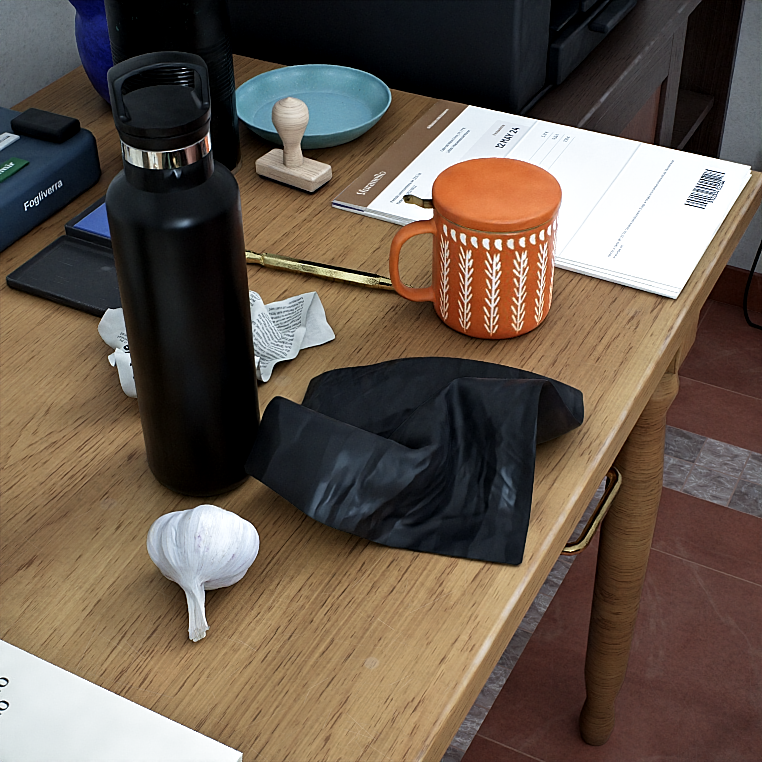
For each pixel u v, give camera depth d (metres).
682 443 1.976
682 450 1.963
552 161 1.109
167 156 0.650
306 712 0.662
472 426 0.773
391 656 0.691
